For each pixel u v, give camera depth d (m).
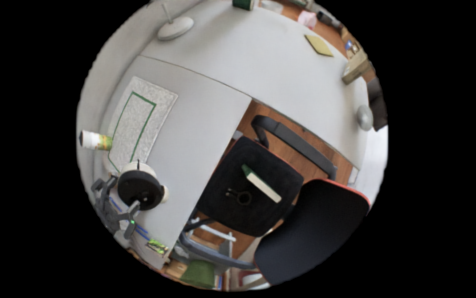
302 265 0.177
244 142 0.595
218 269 0.543
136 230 0.315
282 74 0.393
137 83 0.387
